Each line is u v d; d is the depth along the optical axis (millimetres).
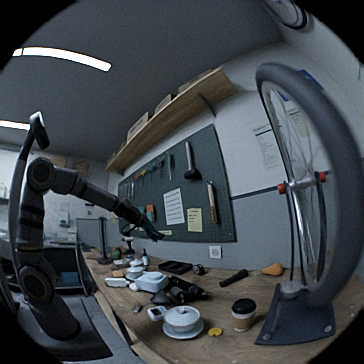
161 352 124
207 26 461
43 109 799
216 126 884
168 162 1077
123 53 649
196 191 911
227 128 820
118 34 431
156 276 511
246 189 699
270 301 266
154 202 1228
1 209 590
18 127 705
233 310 208
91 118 1342
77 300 239
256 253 596
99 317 775
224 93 795
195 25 458
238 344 126
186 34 555
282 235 520
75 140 1654
